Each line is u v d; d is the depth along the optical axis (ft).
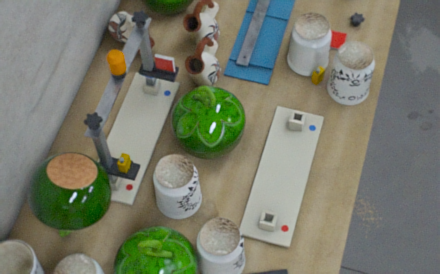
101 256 5.280
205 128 5.322
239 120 5.432
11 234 5.384
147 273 4.726
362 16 6.256
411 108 9.180
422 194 8.563
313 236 5.326
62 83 5.686
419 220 8.394
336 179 5.562
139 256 4.772
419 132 8.998
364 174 8.714
